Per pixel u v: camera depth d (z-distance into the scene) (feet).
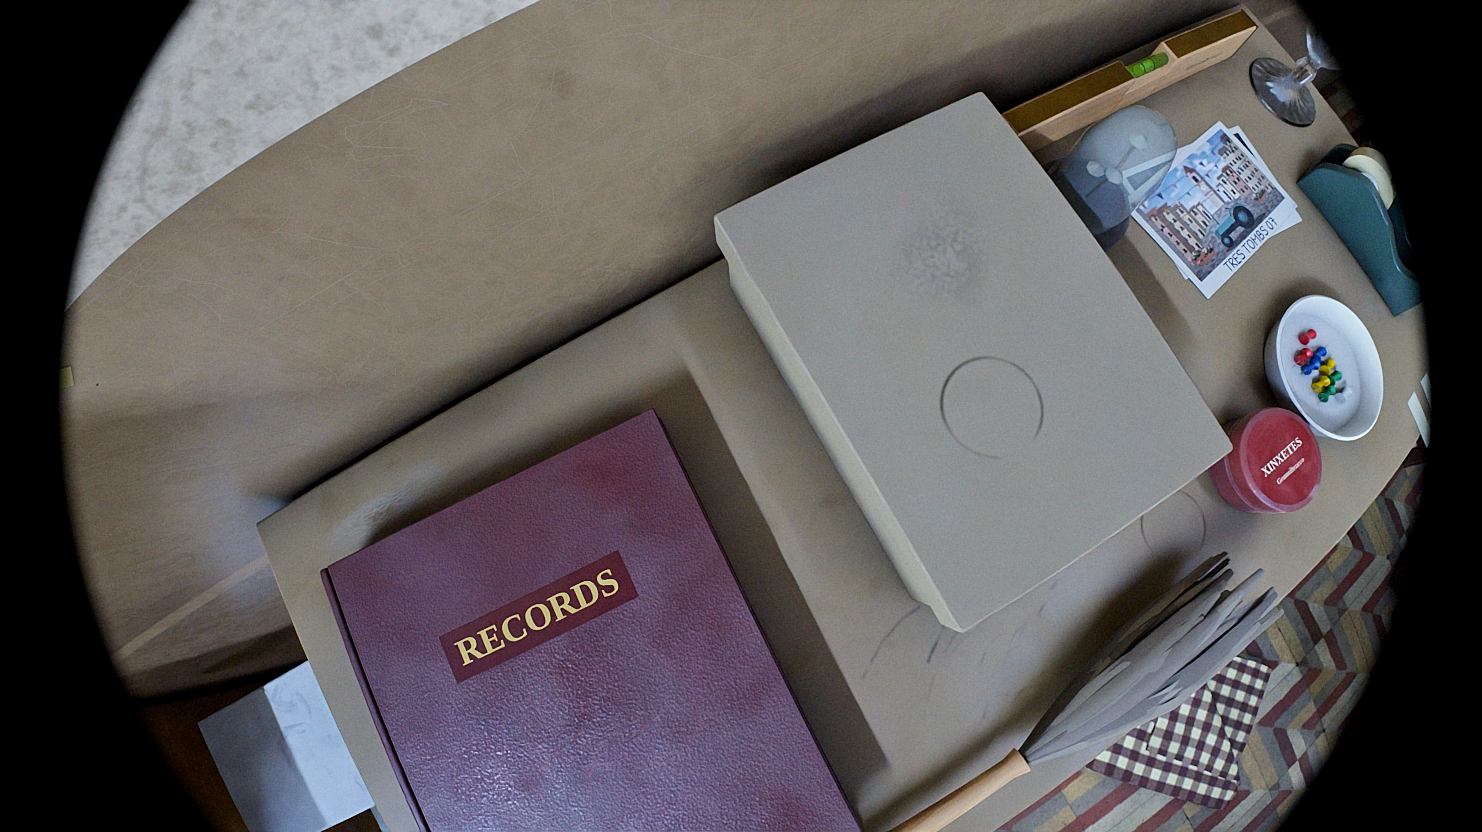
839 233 1.085
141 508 1.002
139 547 1.108
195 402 0.867
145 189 0.530
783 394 1.335
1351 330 1.318
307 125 0.601
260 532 1.270
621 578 1.133
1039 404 1.011
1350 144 1.504
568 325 1.375
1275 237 1.423
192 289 0.686
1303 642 3.605
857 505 1.278
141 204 0.540
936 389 1.018
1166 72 1.426
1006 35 1.226
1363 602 3.645
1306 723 3.468
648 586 1.131
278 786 2.006
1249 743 3.464
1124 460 0.988
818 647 1.214
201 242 0.638
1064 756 1.156
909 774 1.155
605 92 0.813
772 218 1.093
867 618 1.226
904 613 1.228
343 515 1.279
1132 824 3.379
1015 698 1.185
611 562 1.140
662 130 0.951
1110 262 1.071
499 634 1.110
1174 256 1.405
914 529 0.966
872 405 1.013
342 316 0.914
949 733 1.172
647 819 1.035
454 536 1.153
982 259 1.072
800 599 1.236
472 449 1.312
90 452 0.781
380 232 0.809
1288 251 1.414
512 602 1.124
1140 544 1.253
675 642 1.107
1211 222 1.427
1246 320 1.370
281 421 1.060
